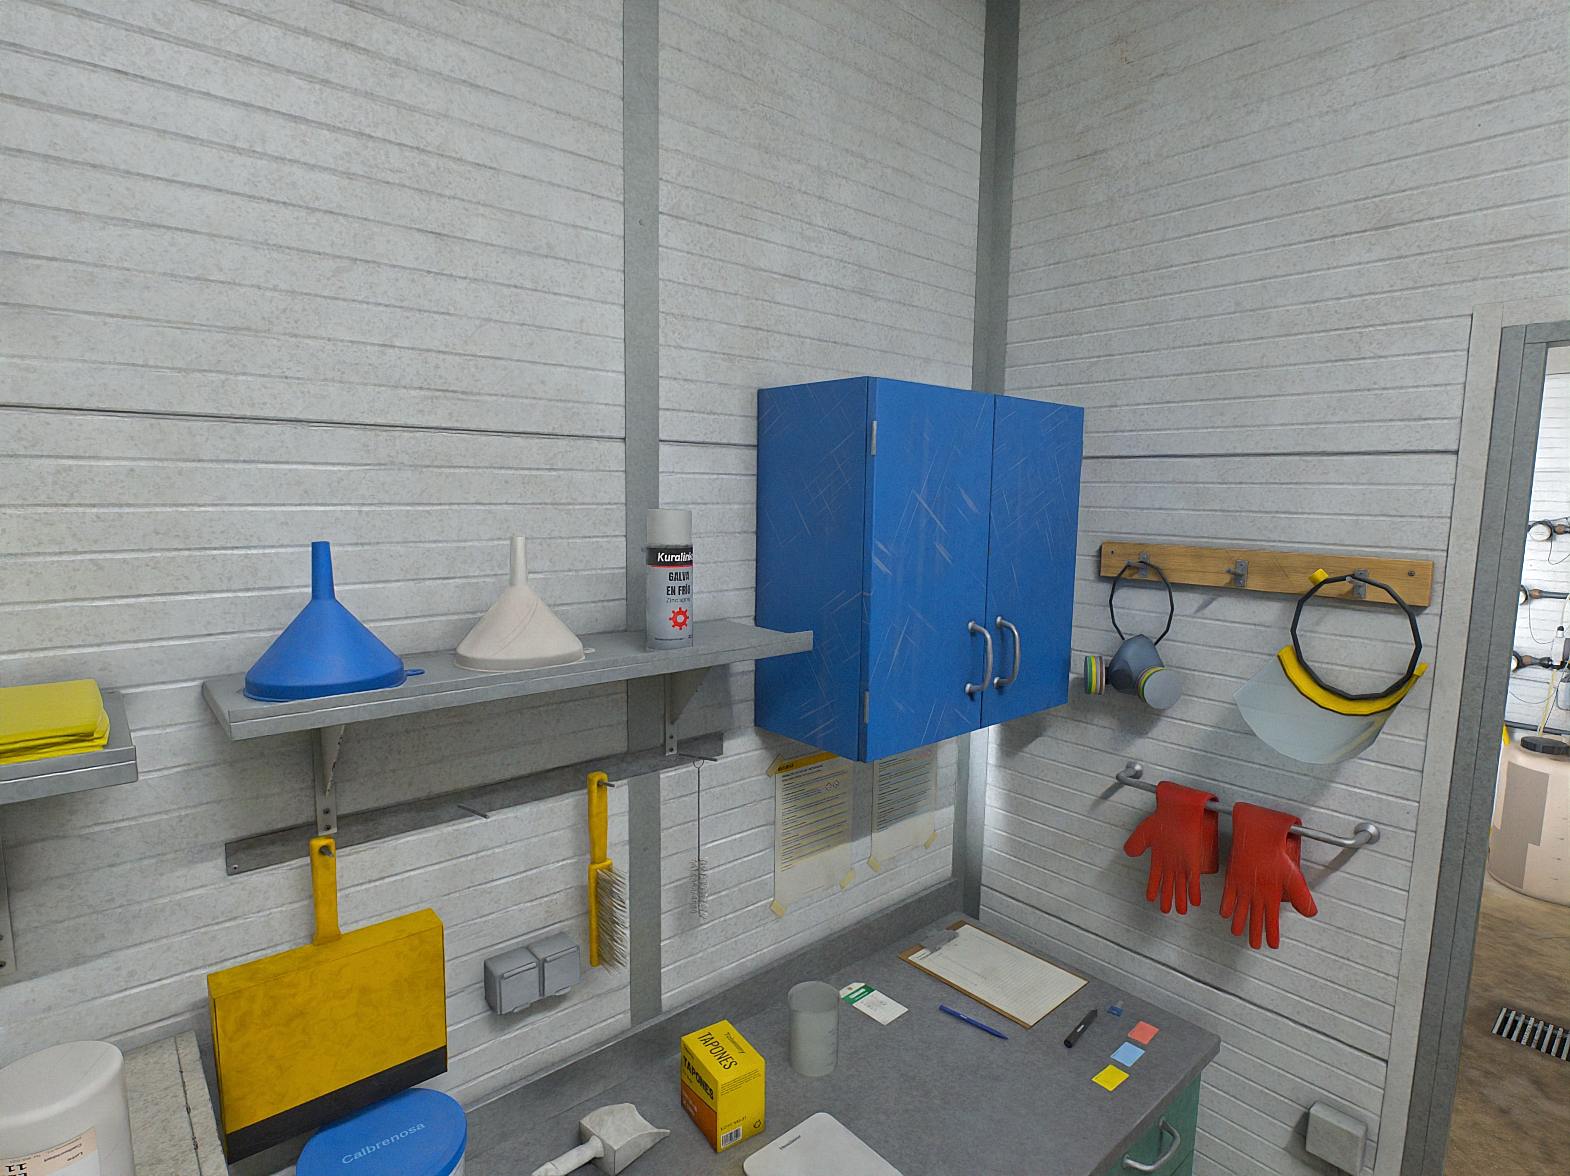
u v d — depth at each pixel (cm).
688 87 128.7
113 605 88.8
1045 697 162.4
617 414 126.4
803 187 145.7
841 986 165.1
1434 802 127.8
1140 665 156.1
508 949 123.3
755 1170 117.6
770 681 146.0
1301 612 140.5
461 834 116.9
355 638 91.8
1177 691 152.7
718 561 141.8
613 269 123.5
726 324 138.0
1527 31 113.5
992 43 175.3
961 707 144.5
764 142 139.2
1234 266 144.7
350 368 101.7
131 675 90.4
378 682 91.0
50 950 88.0
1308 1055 144.1
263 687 86.5
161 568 91.2
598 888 123.9
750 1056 126.6
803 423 135.0
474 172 108.9
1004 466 145.7
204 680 95.0
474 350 111.3
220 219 91.5
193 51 88.3
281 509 98.4
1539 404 115.5
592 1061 132.9
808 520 135.7
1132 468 161.3
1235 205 143.9
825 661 134.9
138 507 89.5
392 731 109.4
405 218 104.0
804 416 134.7
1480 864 123.7
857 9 149.8
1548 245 113.6
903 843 182.6
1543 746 381.6
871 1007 158.3
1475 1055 272.3
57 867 87.7
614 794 132.8
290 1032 95.3
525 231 114.2
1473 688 123.1
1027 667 157.1
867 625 127.4
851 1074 140.1
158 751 92.7
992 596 147.3
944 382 176.2
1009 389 181.0
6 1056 86.3
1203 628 153.1
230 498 94.9
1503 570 119.5
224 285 92.5
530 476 118.3
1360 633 134.1
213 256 91.4
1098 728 170.5
